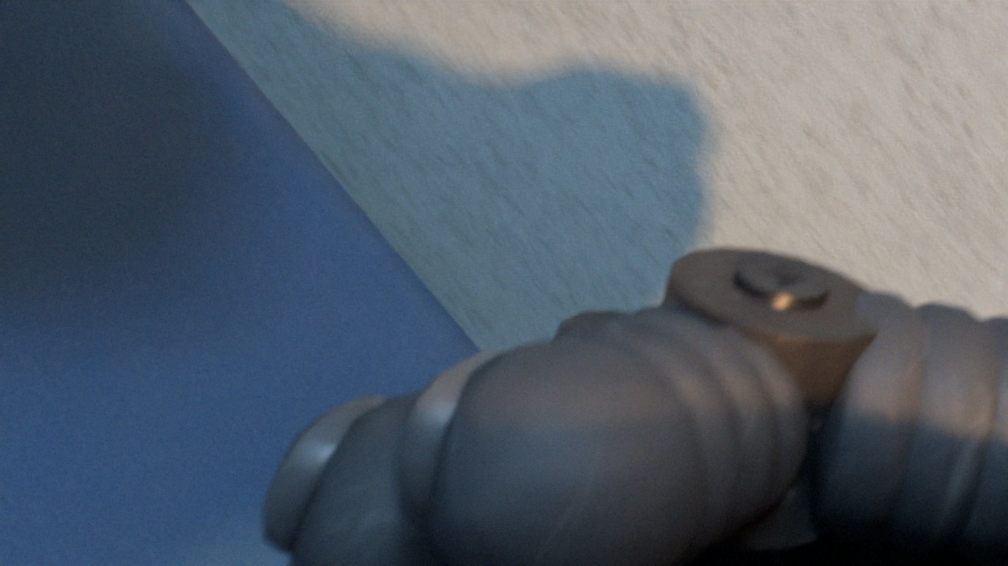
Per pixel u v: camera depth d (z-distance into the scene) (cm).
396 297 28.5
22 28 25.0
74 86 25.2
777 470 6.2
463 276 44.8
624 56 40.2
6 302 22.4
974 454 6.4
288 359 25.8
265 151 27.7
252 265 26.2
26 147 23.9
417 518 5.5
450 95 42.3
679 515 5.5
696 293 6.4
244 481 24.0
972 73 37.6
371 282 28.2
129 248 24.5
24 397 21.8
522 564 5.2
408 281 29.3
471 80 41.9
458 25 41.3
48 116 24.5
